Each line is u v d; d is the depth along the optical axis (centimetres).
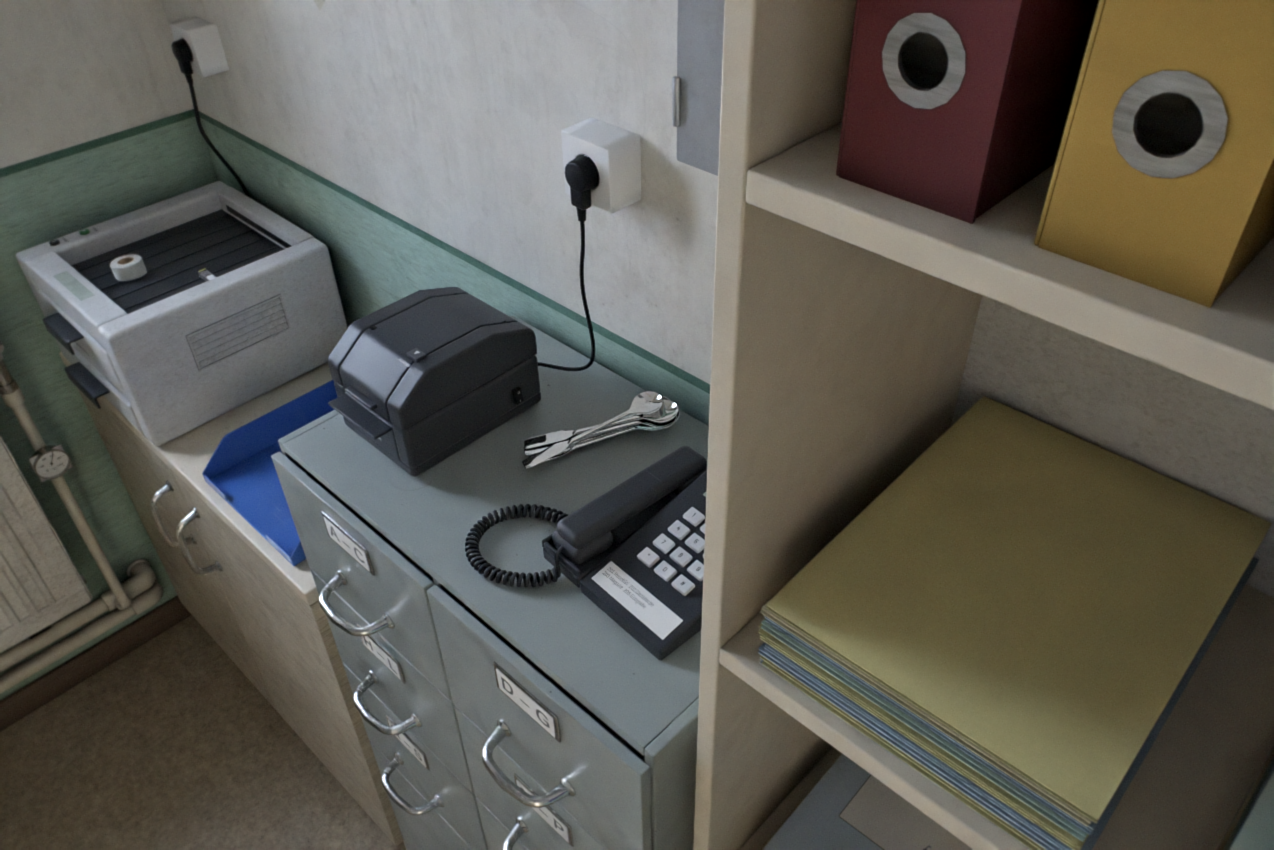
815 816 93.2
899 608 64.5
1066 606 64.4
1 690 195.4
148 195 180.1
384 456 110.2
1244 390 35.2
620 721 83.1
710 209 98.4
